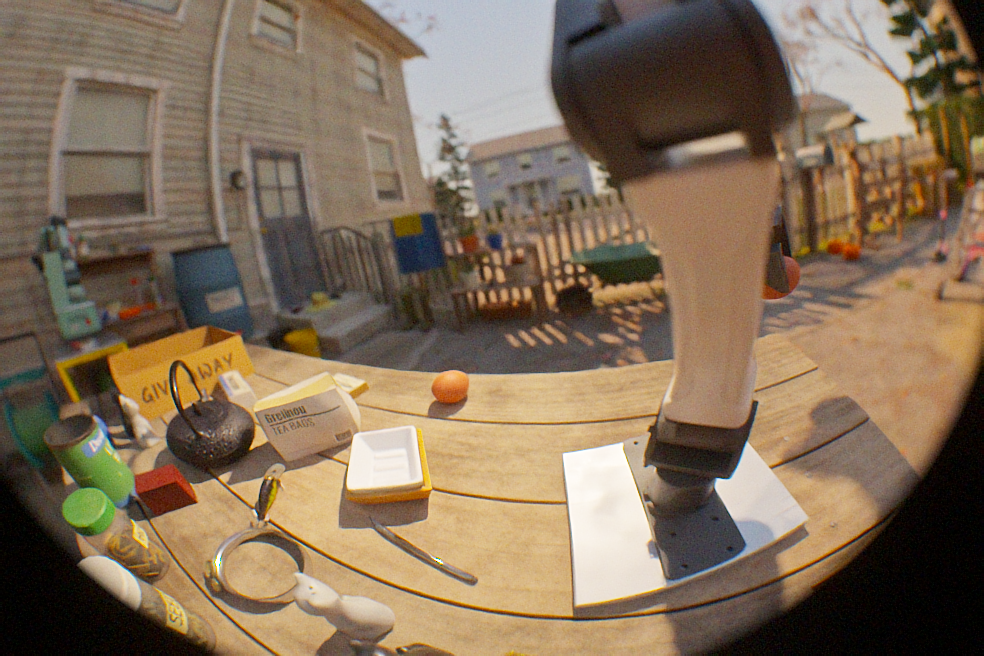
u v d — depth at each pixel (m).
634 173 0.101
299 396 0.343
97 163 1.246
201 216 2.163
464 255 2.754
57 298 0.508
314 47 3.884
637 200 0.109
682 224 0.098
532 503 0.202
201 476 0.197
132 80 1.403
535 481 0.233
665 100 0.081
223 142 2.464
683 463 0.132
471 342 2.319
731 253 0.087
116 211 1.593
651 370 0.393
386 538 0.160
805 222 1.849
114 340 0.762
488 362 1.918
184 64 1.939
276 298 2.824
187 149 2.063
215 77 2.238
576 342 1.932
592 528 0.135
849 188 1.602
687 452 0.142
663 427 0.146
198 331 0.651
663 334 1.658
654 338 1.650
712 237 0.091
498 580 0.100
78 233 1.007
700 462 0.124
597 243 2.719
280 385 0.530
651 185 0.101
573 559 0.104
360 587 0.086
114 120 1.374
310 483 0.240
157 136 1.732
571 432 0.308
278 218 3.085
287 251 3.134
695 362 0.115
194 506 0.133
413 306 2.986
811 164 1.573
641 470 0.184
